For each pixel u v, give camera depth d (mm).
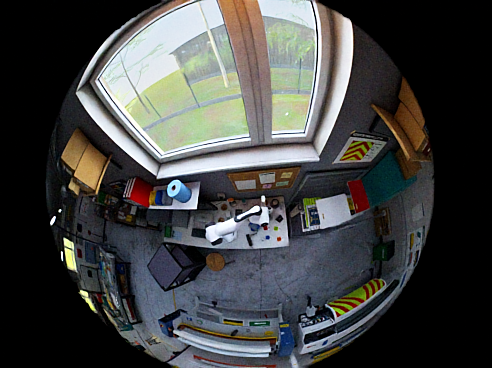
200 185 1322
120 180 1133
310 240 2013
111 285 1103
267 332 719
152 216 1368
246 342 595
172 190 1017
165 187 1293
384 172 709
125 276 1858
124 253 2489
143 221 2381
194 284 1966
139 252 2468
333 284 1396
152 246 2517
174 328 640
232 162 978
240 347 443
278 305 1497
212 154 1062
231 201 1563
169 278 1215
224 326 872
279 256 2015
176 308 1621
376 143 573
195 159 1079
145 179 1160
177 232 1689
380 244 1224
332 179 1231
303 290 1548
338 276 1449
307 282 1616
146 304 1577
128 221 1952
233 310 1579
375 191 895
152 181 1211
